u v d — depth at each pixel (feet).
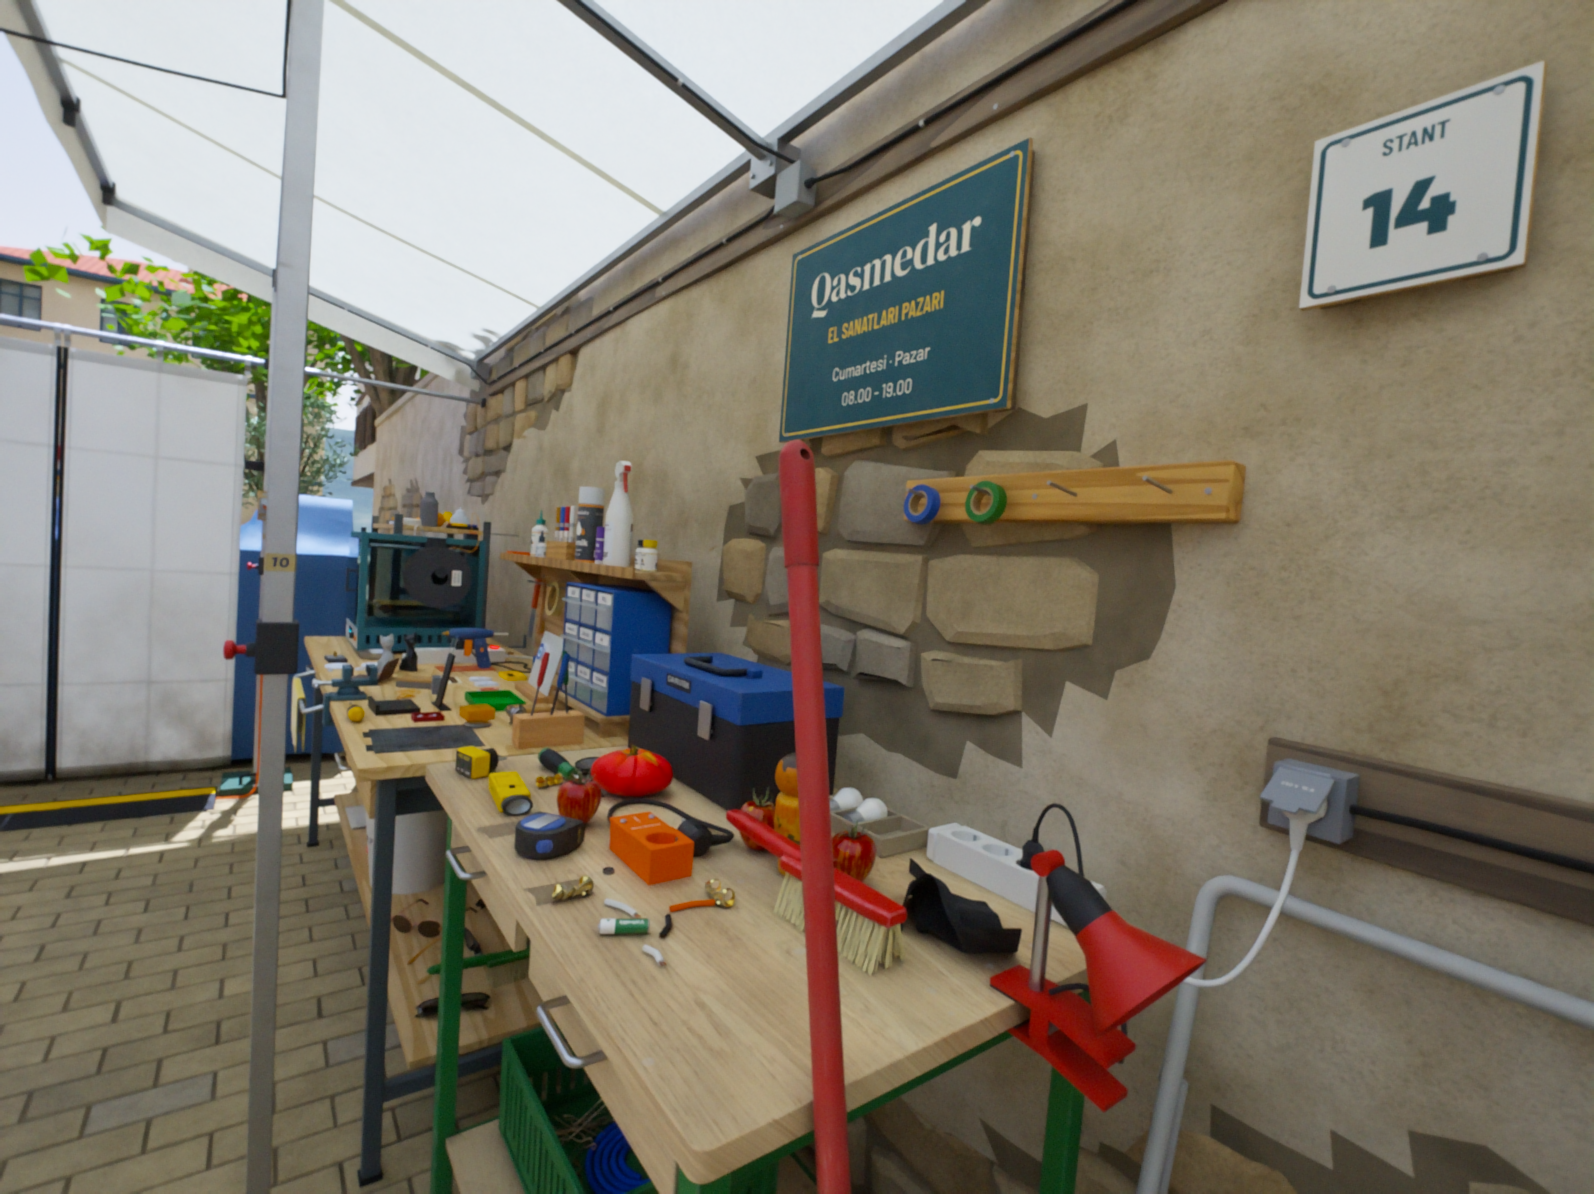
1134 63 3.202
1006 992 2.196
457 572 8.003
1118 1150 3.108
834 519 4.840
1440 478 2.315
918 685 4.183
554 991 2.531
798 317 5.012
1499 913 2.171
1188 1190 2.851
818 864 1.721
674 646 5.358
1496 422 2.210
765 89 4.772
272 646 3.604
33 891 7.287
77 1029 5.382
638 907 2.580
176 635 10.069
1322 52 2.628
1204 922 2.709
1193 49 2.998
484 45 5.047
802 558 1.805
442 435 15.145
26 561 9.174
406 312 10.898
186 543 10.053
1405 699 2.365
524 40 4.909
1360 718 2.461
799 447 1.849
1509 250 2.137
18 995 5.720
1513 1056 2.136
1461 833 2.180
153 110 7.066
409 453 18.583
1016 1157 3.503
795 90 4.712
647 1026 1.933
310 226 3.574
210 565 10.221
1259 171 2.790
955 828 3.236
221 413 10.159
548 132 5.802
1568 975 2.048
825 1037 1.674
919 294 4.091
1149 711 3.060
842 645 4.657
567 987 2.159
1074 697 3.367
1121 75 3.249
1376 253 2.400
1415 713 2.344
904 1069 1.895
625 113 5.357
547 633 6.596
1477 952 2.207
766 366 5.469
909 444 4.242
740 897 2.717
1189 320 2.990
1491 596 2.205
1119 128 3.254
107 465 9.533
